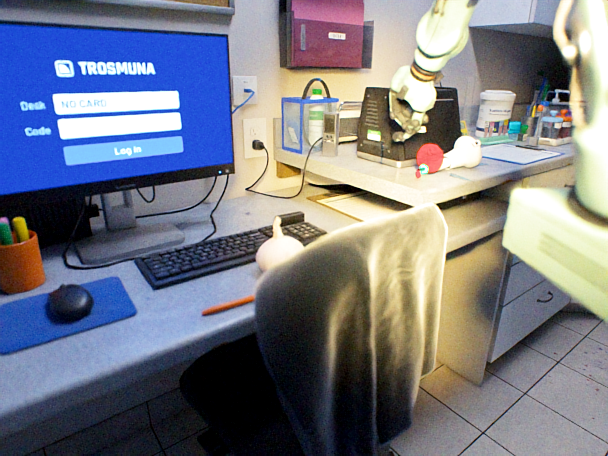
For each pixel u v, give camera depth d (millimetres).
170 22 1073
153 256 898
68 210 969
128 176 916
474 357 1591
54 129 801
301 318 567
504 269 1422
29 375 564
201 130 990
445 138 1233
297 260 594
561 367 1718
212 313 718
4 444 1121
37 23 737
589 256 387
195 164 1006
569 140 1608
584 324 2017
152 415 1387
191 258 887
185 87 936
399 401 732
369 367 626
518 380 1642
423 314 806
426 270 767
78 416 1232
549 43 2348
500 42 2038
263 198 1349
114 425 1308
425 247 739
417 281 732
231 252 908
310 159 1235
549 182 1412
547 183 1404
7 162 769
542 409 1500
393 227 673
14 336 638
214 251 911
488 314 1501
